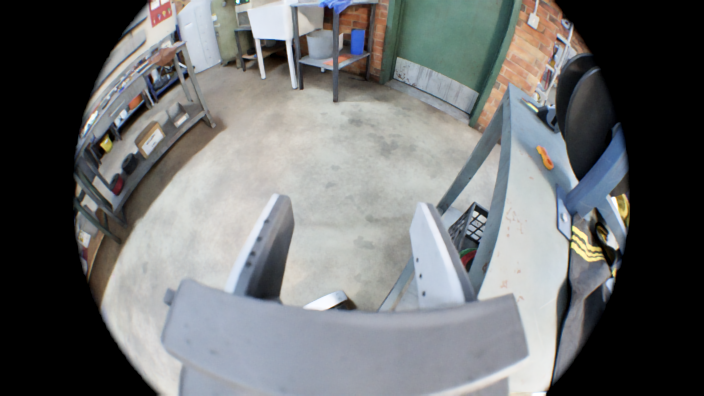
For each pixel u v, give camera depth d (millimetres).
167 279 843
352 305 902
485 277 164
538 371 88
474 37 1112
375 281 967
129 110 1572
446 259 68
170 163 1302
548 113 312
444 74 1558
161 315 705
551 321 123
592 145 137
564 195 216
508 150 281
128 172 954
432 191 1247
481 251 217
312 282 952
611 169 95
